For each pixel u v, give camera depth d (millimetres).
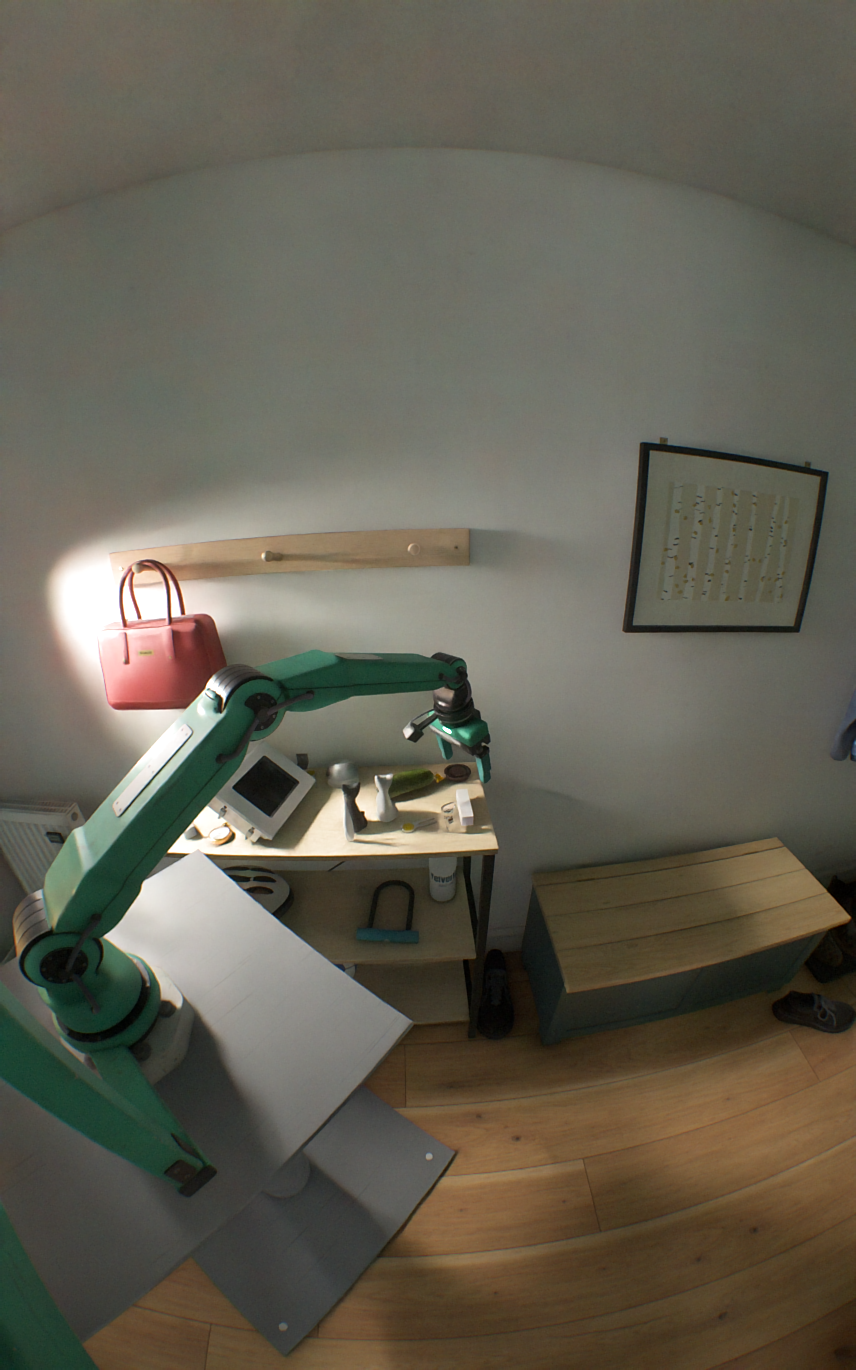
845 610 1029
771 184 526
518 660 1046
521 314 744
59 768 1111
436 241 678
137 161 497
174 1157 240
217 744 421
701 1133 823
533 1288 540
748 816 1314
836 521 926
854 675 1118
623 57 321
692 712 1131
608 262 696
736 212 626
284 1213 697
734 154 476
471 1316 491
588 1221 672
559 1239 641
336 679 516
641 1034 1139
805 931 959
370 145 573
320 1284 547
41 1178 255
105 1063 345
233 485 855
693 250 675
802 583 986
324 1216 701
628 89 386
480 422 833
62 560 884
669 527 925
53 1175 263
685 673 1082
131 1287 184
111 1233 228
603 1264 569
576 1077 1041
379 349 765
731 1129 811
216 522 883
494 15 275
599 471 879
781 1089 873
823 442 845
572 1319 461
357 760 1135
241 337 735
